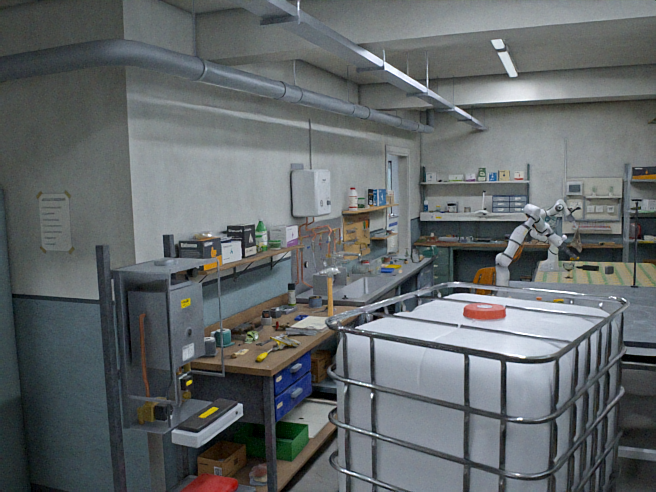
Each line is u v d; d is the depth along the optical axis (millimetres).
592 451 2609
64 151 3040
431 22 2906
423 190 8802
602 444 2734
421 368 2372
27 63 2575
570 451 2281
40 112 3071
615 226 7921
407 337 2352
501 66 5212
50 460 3331
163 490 3183
